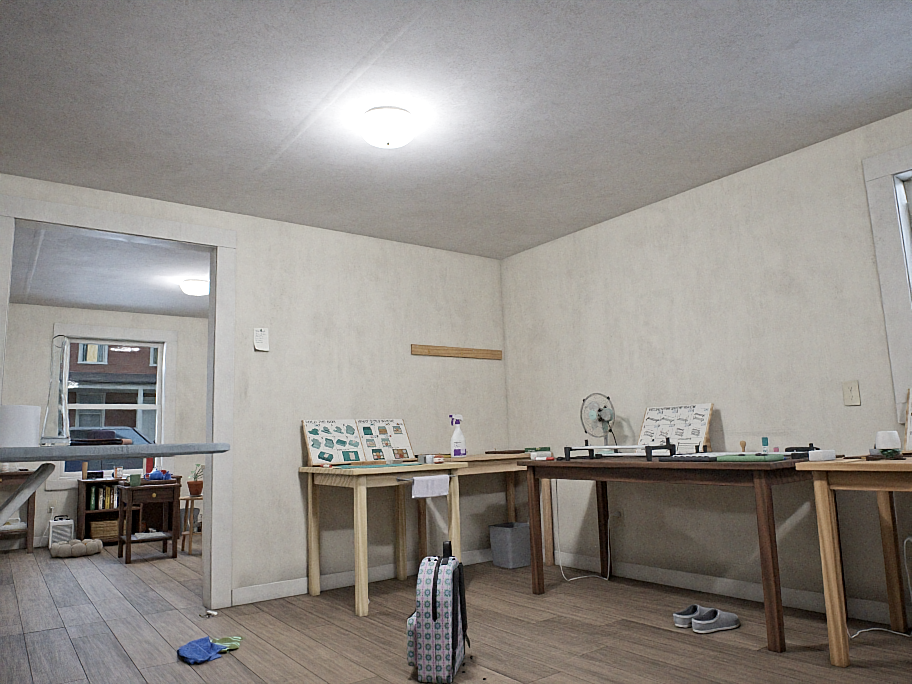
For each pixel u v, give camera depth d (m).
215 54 2.251
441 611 2.321
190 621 3.196
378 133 2.679
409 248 4.545
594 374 4.193
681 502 3.611
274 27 2.117
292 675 2.413
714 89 2.596
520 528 4.325
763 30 2.208
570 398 4.352
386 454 4.015
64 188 3.294
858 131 2.958
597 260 4.231
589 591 3.568
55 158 3.001
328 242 4.170
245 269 3.815
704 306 3.570
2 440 1.320
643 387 3.872
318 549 3.727
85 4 1.957
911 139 2.775
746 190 3.405
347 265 4.229
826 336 3.028
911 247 2.826
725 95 2.645
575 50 2.306
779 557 3.141
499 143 3.033
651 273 3.875
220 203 3.661
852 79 2.535
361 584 3.232
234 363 3.697
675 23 2.162
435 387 4.508
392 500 4.180
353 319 4.199
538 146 3.077
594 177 3.473
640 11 2.095
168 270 5.012
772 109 2.771
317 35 2.170
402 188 3.541
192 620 3.214
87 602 3.628
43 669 2.516
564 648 2.625
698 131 2.965
